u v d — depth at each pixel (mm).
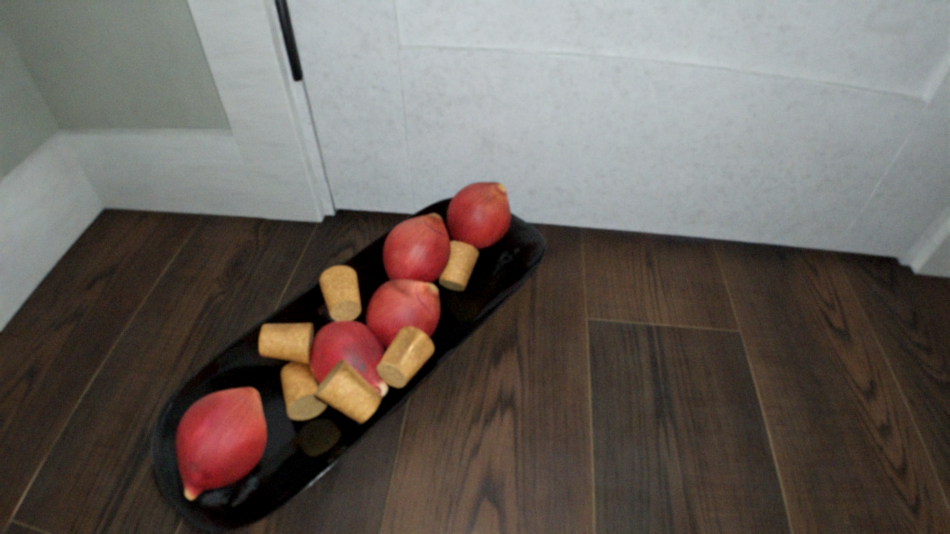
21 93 537
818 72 459
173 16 481
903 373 492
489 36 483
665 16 446
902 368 497
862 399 473
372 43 490
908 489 402
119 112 580
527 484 423
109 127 599
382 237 539
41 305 559
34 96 558
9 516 379
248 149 585
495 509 408
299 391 421
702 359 513
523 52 484
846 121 482
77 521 383
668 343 528
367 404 393
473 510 408
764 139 514
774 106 484
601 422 464
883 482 409
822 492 408
